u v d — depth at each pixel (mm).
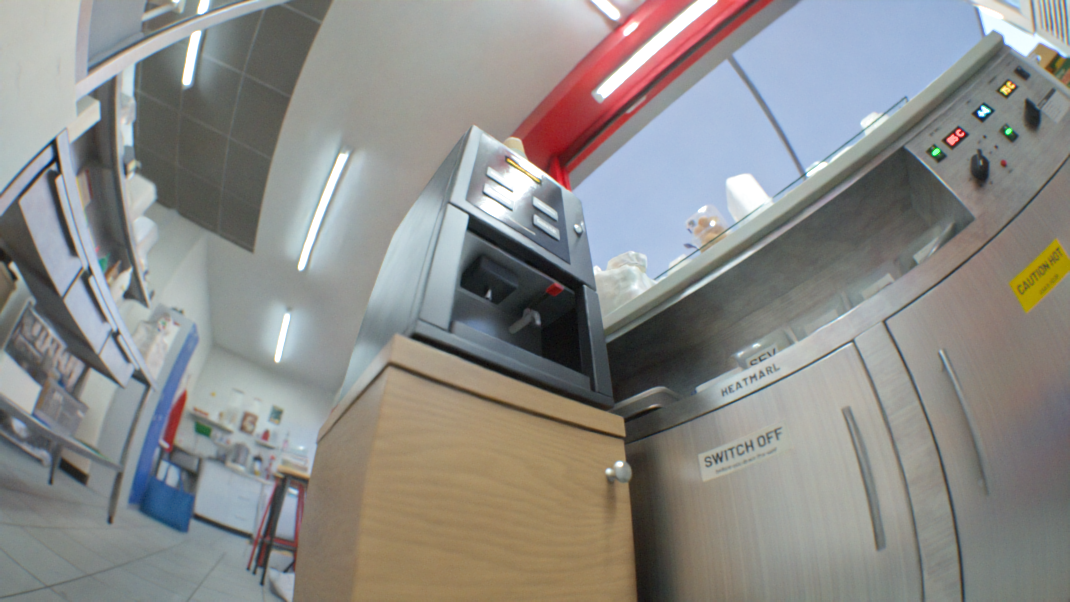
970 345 212
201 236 2644
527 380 499
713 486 456
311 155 2276
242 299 3586
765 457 412
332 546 318
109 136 622
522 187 762
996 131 176
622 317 746
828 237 521
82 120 319
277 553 2760
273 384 4890
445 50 1791
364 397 420
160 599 423
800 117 1741
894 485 245
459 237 544
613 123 1852
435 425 367
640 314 733
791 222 514
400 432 336
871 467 282
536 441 445
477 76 1938
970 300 223
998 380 163
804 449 371
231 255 3014
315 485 530
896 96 1366
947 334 246
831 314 469
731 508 416
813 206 484
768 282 622
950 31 767
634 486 566
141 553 669
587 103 1813
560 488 428
